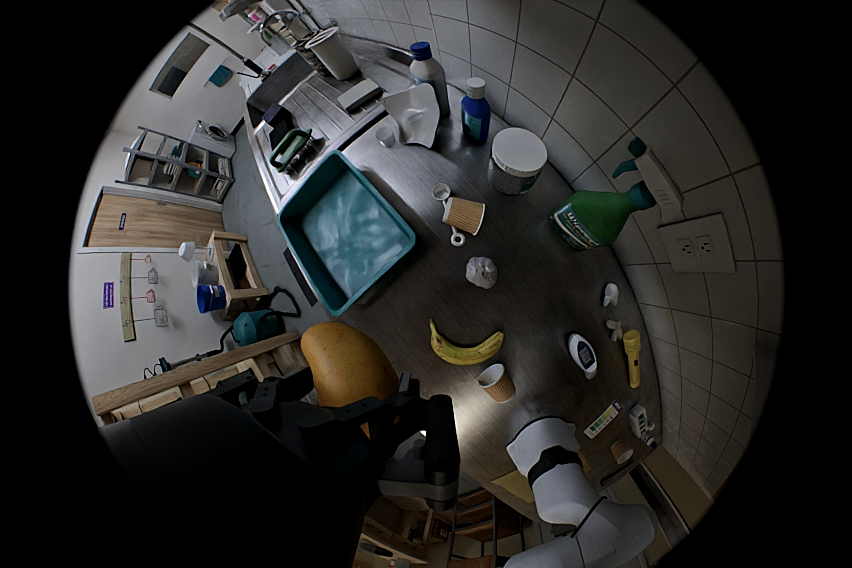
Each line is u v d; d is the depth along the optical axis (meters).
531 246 0.362
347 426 0.066
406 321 0.418
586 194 0.222
